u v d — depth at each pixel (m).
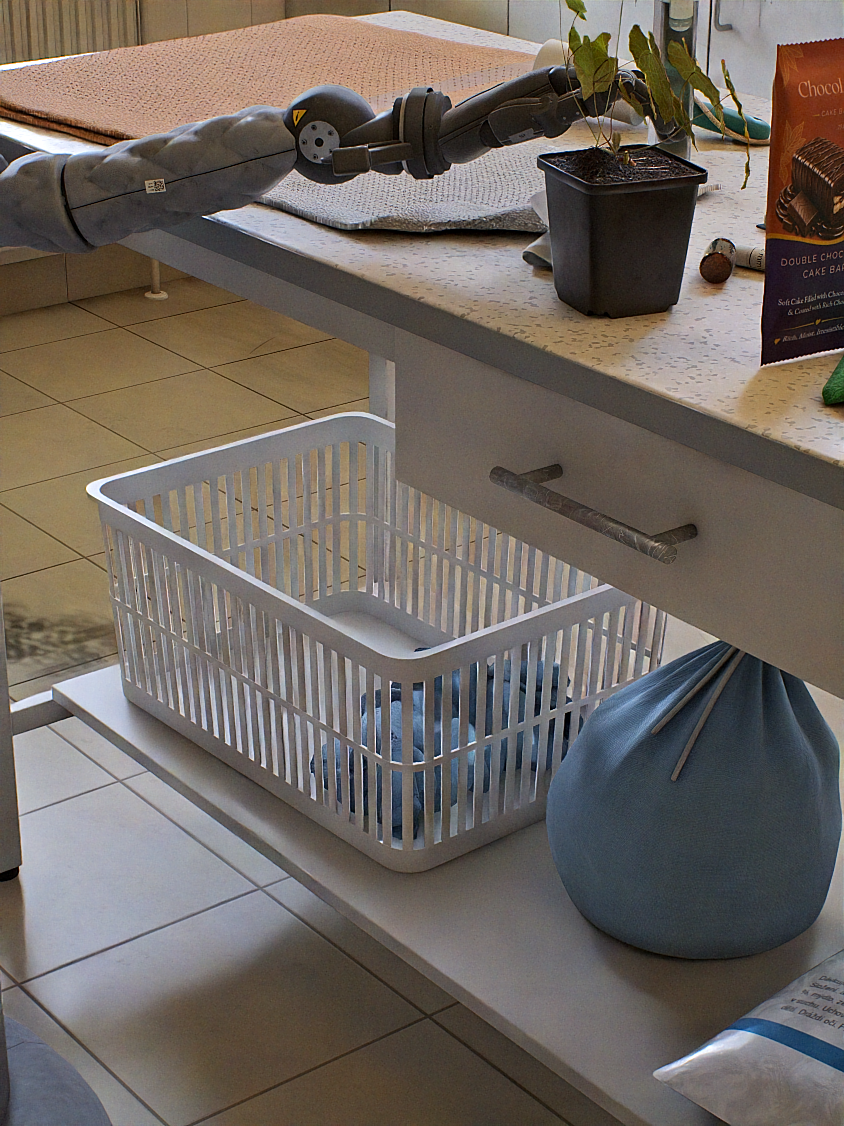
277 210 1.730
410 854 2.080
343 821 2.132
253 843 2.166
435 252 1.628
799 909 1.917
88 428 3.778
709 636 3.060
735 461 1.318
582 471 1.483
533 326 1.472
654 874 1.900
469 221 1.657
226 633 2.194
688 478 1.402
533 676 2.092
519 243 1.650
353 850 2.134
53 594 3.174
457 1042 2.220
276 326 4.284
